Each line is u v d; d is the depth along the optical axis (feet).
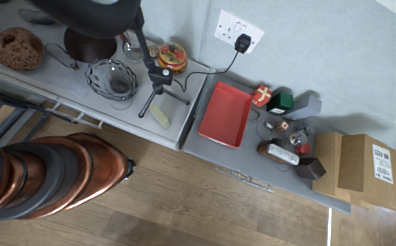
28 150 1.733
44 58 1.468
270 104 1.843
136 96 1.577
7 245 2.811
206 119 1.680
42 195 1.651
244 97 1.811
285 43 1.265
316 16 1.006
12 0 1.555
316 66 1.364
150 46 1.634
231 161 1.621
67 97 1.420
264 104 1.939
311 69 1.413
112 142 3.712
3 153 1.198
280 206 4.256
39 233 2.957
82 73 1.512
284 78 1.650
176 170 3.877
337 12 0.946
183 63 1.558
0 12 1.494
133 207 3.438
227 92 1.831
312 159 1.640
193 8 1.268
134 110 1.532
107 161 2.675
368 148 1.466
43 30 1.541
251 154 1.699
